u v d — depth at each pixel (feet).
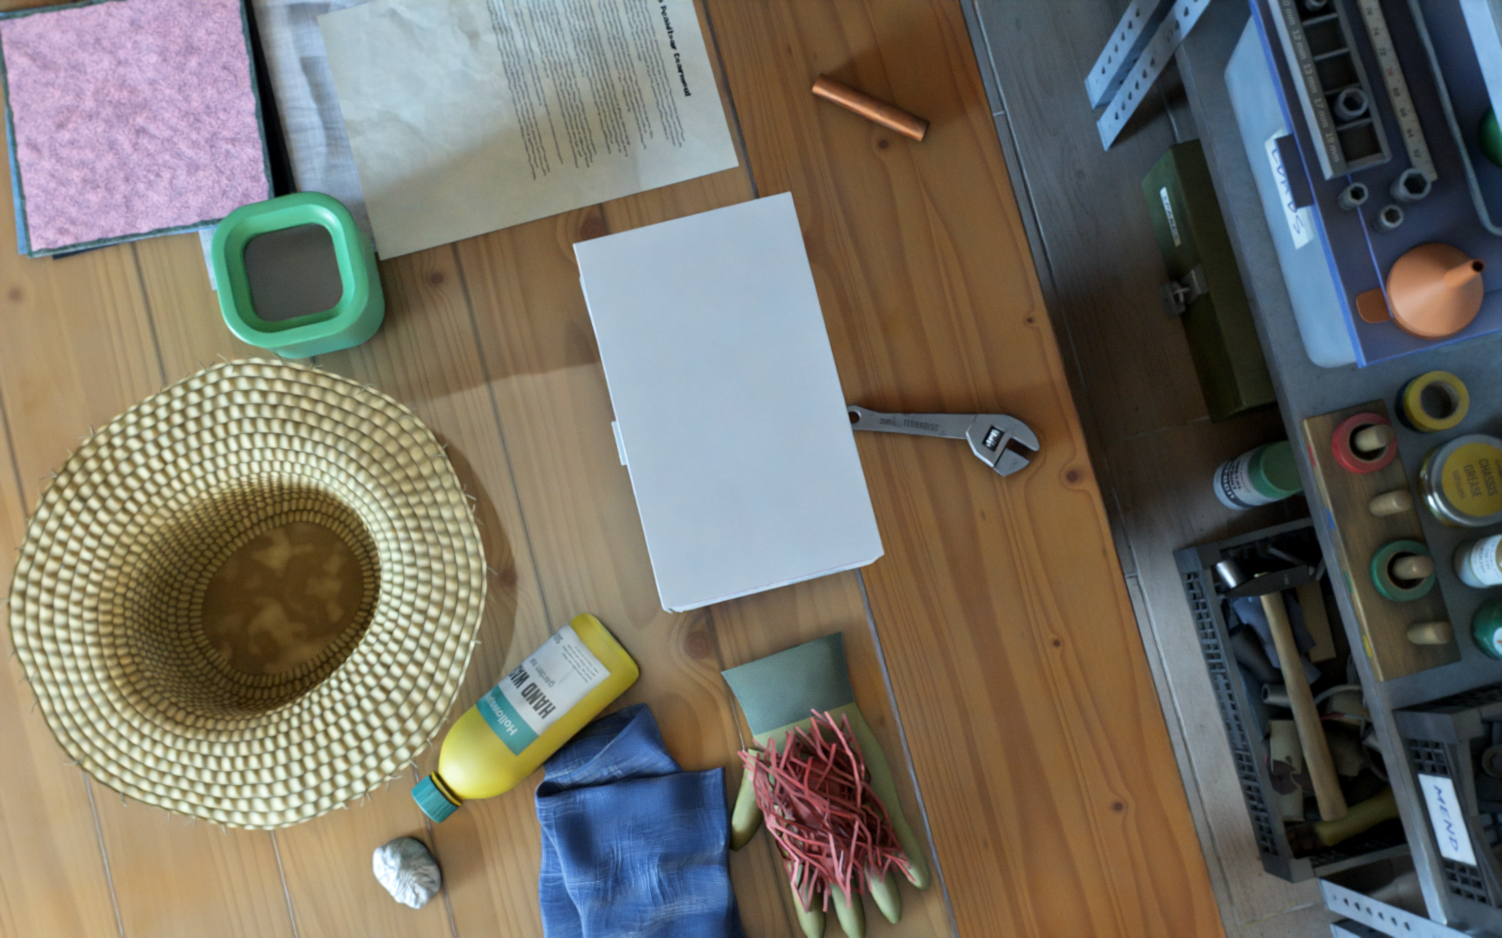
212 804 4.212
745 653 4.524
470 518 4.262
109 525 4.235
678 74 4.669
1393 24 5.310
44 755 4.488
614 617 4.531
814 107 5.826
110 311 4.600
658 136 4.652
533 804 4.484
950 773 5.619
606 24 4.681
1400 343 5.227
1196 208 6.707
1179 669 7.029
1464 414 5.734
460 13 4.678
